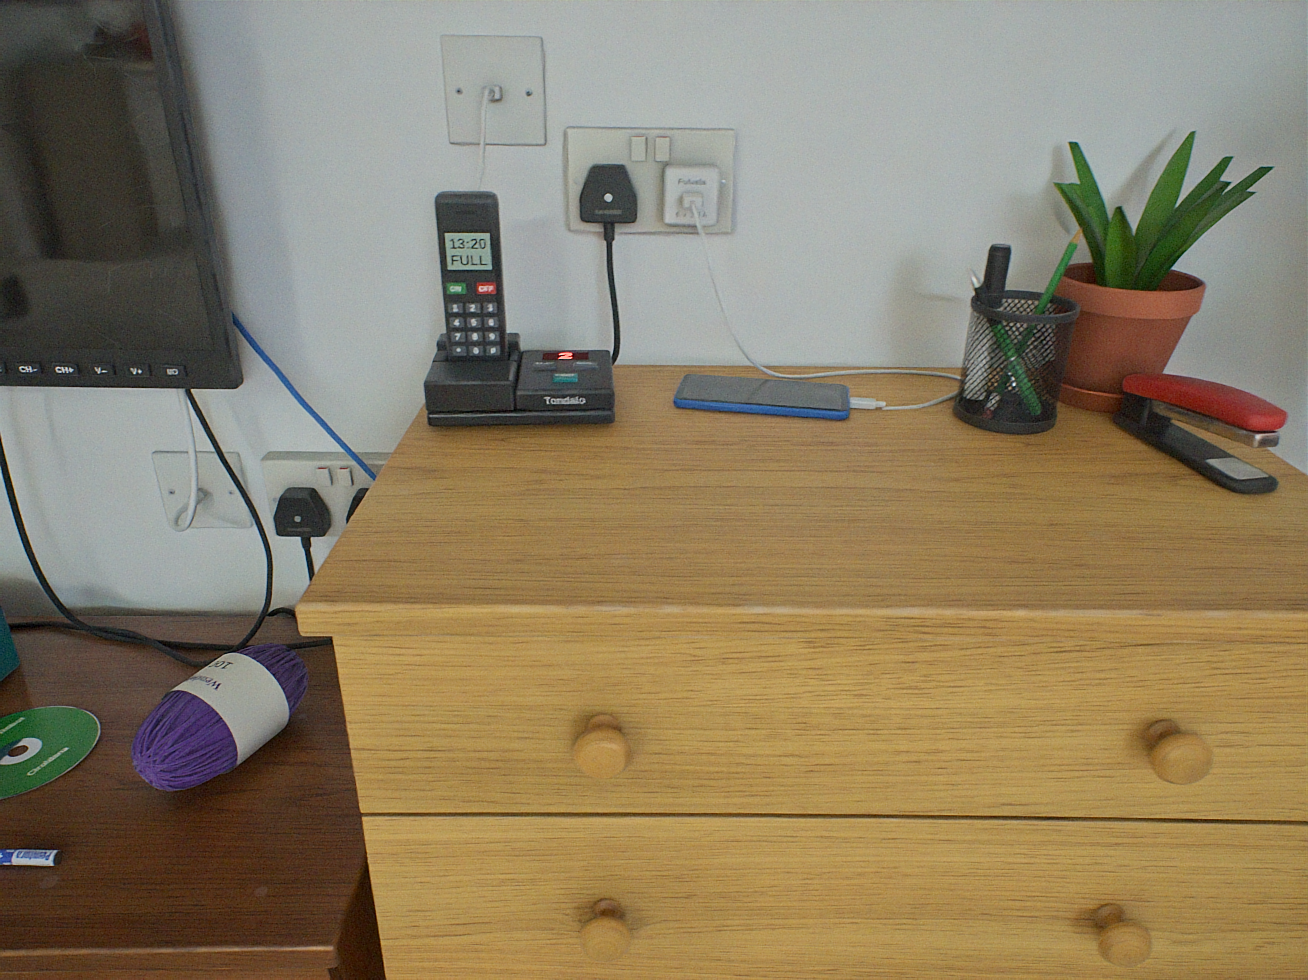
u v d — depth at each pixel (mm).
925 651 554
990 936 657
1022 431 763
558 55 814
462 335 777
